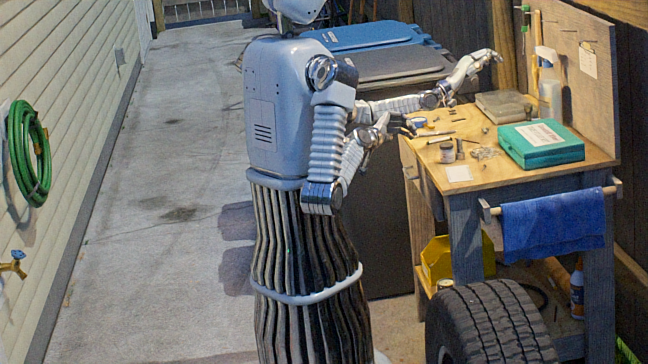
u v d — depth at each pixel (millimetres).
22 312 3190
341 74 2352
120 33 7224
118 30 7090
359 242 3504
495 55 2898
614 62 2507
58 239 3988
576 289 2747
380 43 3961
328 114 2328
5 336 2936
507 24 3810
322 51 2477
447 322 2093
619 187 2513
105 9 6551
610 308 2664
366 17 8161
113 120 6230
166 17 10087
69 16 5081
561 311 2835
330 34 4213
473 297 2136
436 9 5283
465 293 2175
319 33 4269
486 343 1980
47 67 4300
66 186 4362
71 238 4290
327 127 2320
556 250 2566
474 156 2735
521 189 2606
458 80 2865
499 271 3173
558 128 2729
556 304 2884
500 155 2725
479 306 2089
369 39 4009
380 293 3564
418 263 3311
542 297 2944
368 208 3476
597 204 2504
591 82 2673
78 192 4596
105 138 5711
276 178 2498
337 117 2319
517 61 3835
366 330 2583
